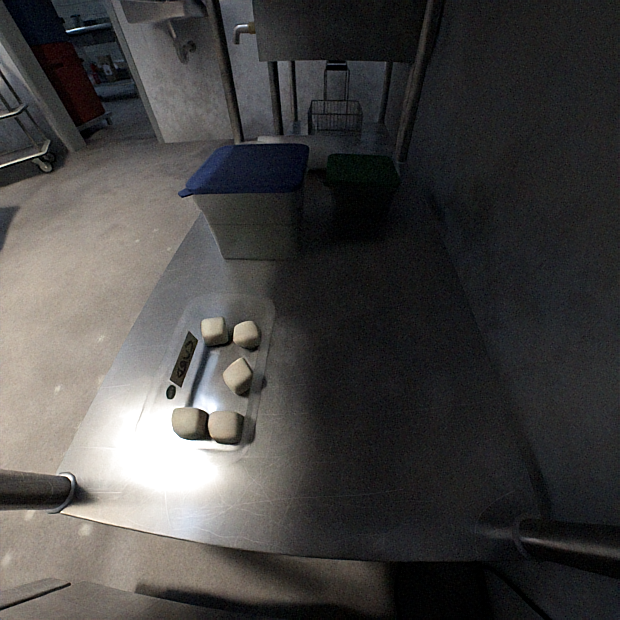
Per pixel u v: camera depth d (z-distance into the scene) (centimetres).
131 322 78.4
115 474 31.4
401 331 45.8
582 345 27.7
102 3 422.7
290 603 38.8
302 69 150.4
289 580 40.9
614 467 22.5
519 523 26.9
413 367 41.3
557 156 31.3
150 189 137.9
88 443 33.8
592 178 26.4
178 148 180.5
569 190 29.7
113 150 189.2
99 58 305.4
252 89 160.9
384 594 39.2
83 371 67.4
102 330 76.5
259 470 32.3
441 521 28.0
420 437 34.4
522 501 28.6
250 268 56.7
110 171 160.1
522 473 30.6
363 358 42.6
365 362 42.1
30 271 96.1
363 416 36.6
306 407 37.7
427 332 45.5
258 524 28.4
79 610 23.6
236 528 28.1
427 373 40.5
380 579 40.6
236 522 28.5
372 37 70.8
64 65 189.6
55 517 45.7
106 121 260.6
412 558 25.8
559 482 28.7
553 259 32.5
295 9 66.7
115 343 73.4
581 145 27.6
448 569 40.9
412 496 29.9
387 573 41.1
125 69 329.7
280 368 41.7
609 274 24.7
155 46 141.7
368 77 151.3
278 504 29.8
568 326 29.8
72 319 79.4
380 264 56.9
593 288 26.5
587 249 27.4
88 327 77.3
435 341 44.3
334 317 48.0
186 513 28.9
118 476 31.3
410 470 31.8
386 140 117.0
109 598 27.2
